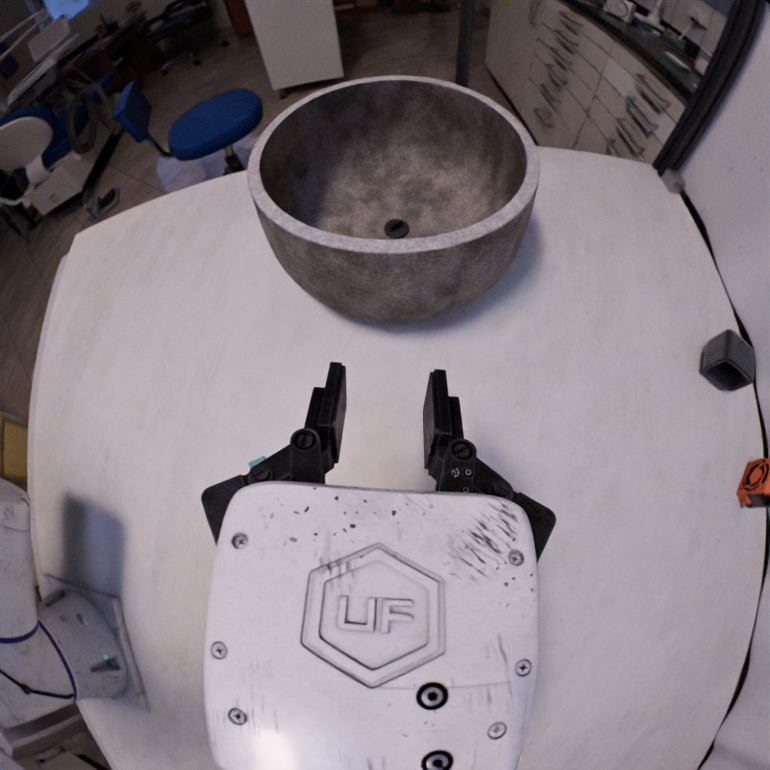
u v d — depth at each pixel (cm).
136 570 39.9
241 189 54.1
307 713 6.5
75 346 49.3
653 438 40.5
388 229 47.4
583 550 38.0
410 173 49.9
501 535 10.4
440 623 8.5
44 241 154.2
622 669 32.6
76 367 48.2
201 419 44.7
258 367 45.9
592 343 44.2
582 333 44.6
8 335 138.6
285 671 7.3
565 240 48.2
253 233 51.3
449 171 48.1
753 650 26.6
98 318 50.1
